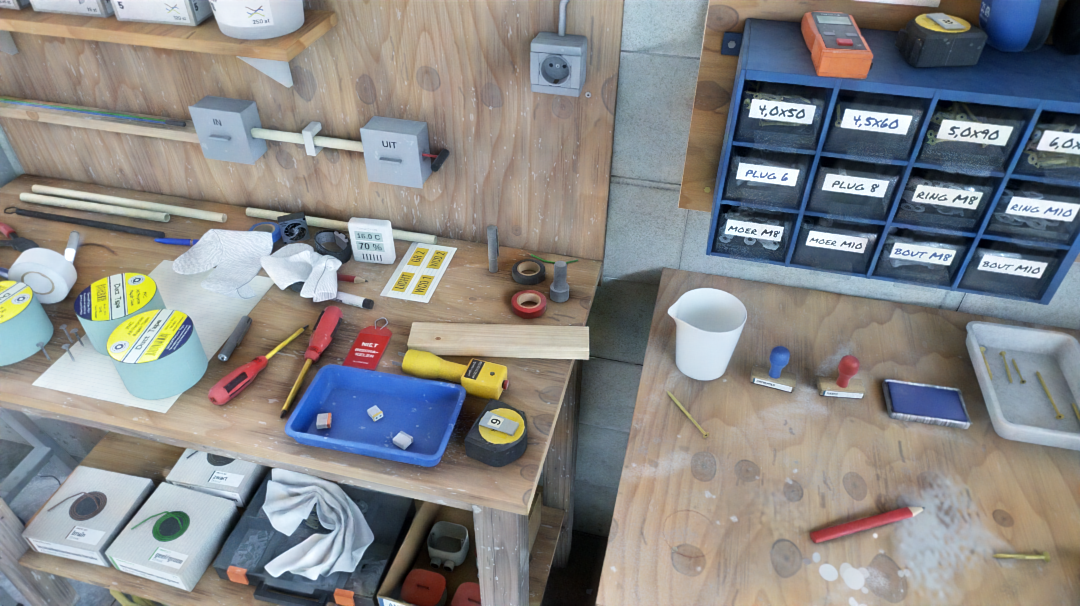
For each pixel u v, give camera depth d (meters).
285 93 1.192
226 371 1.042
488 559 1.016
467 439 0.907
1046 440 0.938
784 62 0.836
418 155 1.146
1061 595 0.794
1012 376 1.040
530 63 1.010
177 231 1.304
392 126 1.149
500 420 0.921
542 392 1.015
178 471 1.590
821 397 1.011
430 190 1.244
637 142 1.116
